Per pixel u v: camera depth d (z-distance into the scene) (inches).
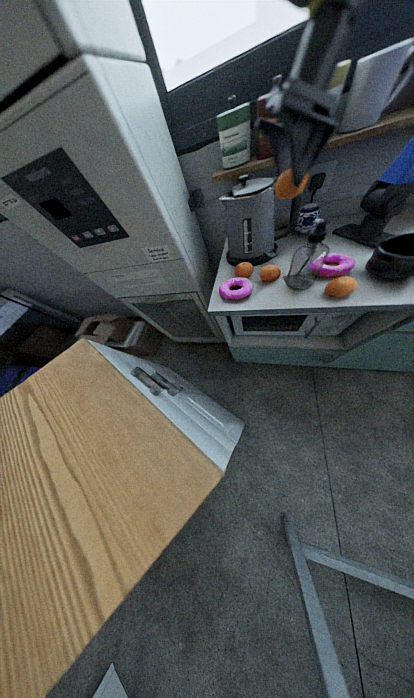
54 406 19.61
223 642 23.72
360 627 21.85
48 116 10.88
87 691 24.25
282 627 23.23
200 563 28.40
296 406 37.99
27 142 12.25
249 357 38.24
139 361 34.40
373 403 34.76
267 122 10.54
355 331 24.35
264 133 10.98
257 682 21.52
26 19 8.02
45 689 8.87
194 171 20.30
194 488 12.02
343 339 27.62
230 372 46.79
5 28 8.30
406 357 25.82
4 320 46.79
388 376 36.78
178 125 17.00
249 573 26.53
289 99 8.24
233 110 13.86
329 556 22.05
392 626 21.36
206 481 12.07
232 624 24.35
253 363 46.57
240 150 16.09
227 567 27.43
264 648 22.70
